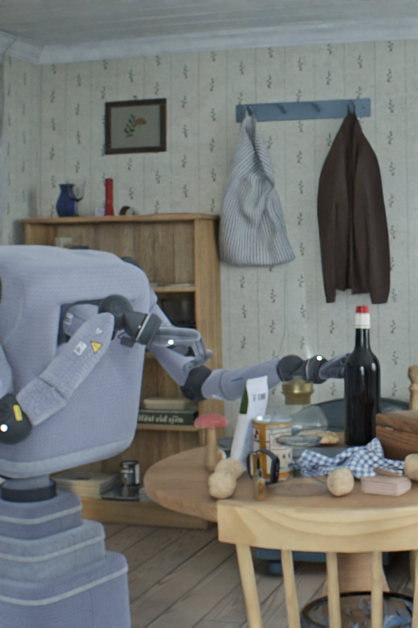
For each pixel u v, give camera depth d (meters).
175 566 3.750
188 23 4.308
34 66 4.659
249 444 1.922
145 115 4.598
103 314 1.940
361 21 4.377
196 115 4.568
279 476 1.870
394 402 4.312
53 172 4.681
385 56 4.433
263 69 4.518
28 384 1.866
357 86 4.453
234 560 3.845
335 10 4.162
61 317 2.243
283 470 1.875
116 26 4.300
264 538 1.275
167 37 4.522
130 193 4.619
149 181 4.604
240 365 4.541
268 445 1.867
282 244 4.421
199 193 4.567
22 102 4.556
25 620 2.063
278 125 4.508
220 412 4.490
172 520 4.319
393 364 4.434
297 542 1.263
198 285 4.279
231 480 1.725
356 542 1.255
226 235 4.399
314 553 3.597
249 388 1.896
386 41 4.432
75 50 4.628
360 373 2.188
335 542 1.256
